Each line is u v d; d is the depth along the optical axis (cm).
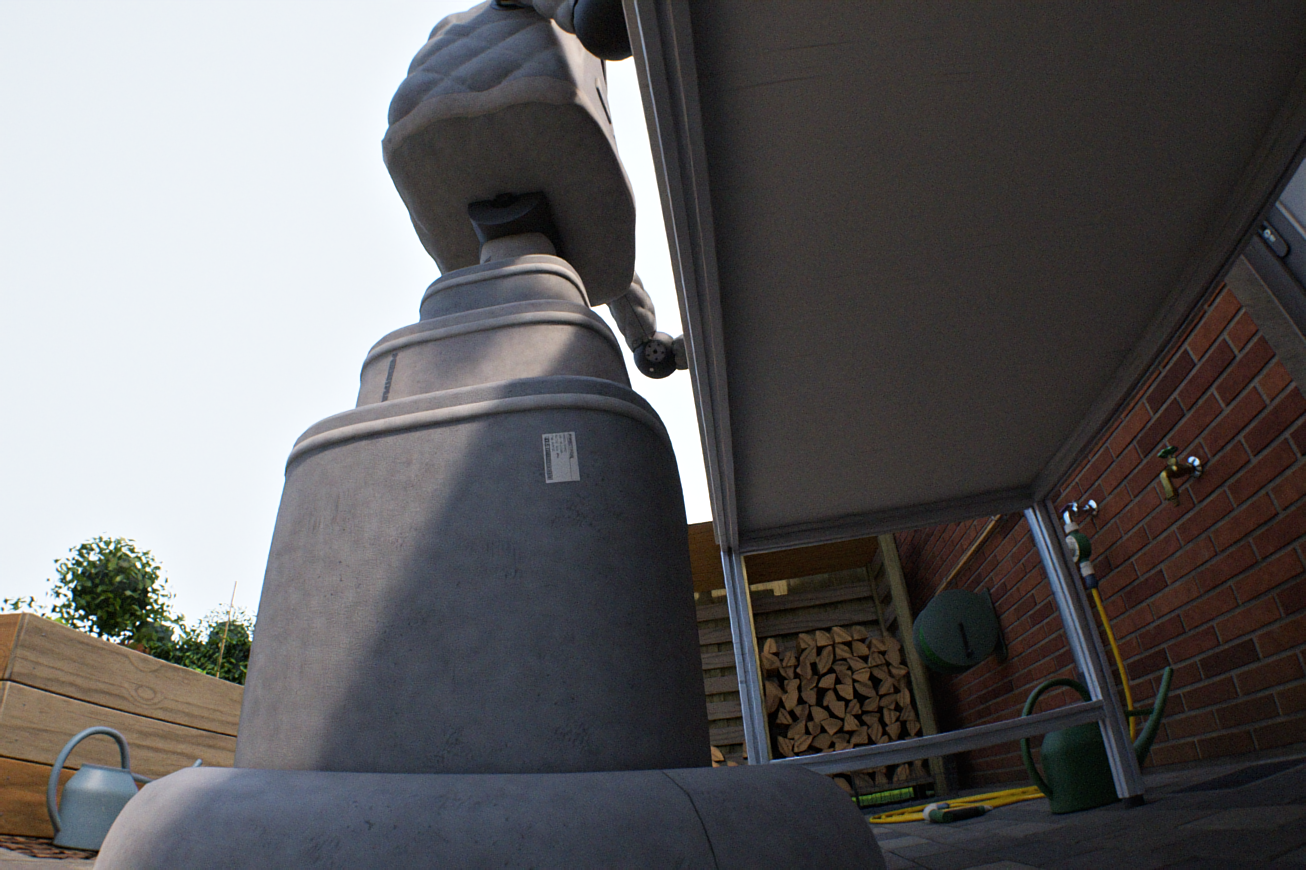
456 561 37.5
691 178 55.4
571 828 22.8
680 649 38.4
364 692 34.0
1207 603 113.6
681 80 46.0
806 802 29.7
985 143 54.9
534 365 49.9
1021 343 83.3
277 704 34.7
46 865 77.2
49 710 122.2
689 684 38.2
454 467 41.1
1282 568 90.3
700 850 23.9
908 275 71.3
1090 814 97.9
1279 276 90.5
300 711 34.1
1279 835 42.8
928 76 49.0
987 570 247.3
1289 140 46.8
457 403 43.9
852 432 102.4
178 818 23.0
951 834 119.9
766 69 48.9
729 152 56.4
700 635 388.5
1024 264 69.6
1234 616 104.7
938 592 307.0
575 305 54.2
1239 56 42.8
